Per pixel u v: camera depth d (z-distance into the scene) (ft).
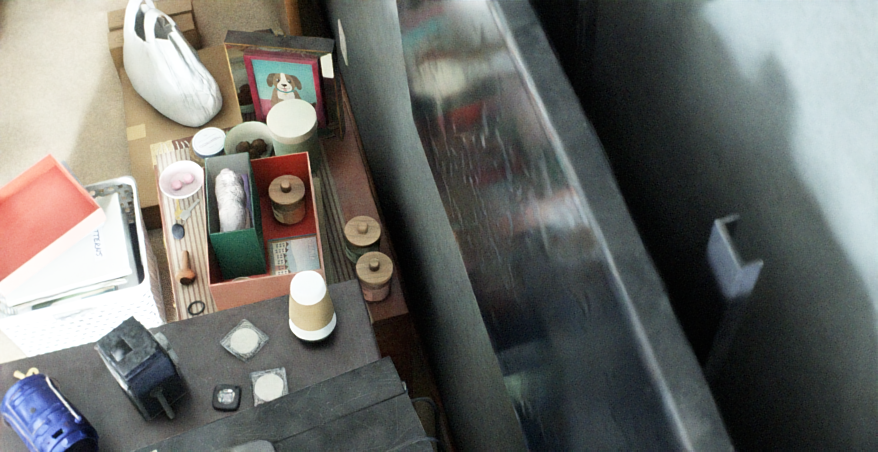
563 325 2.258
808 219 1.800
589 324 1.990
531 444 3.356
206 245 6.445
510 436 5.326
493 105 2.370
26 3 10.770
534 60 1.970
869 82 1.507
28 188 7.754
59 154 9.607
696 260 2.366
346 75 9.303
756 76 1.868
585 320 2.017
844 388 1.796
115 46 9.578
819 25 1.609
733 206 2.102
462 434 7.188
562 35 2.239
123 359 4.220
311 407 4.303
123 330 4.296
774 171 1.888
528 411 3.211
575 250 1.938
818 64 1.642
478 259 3.419
